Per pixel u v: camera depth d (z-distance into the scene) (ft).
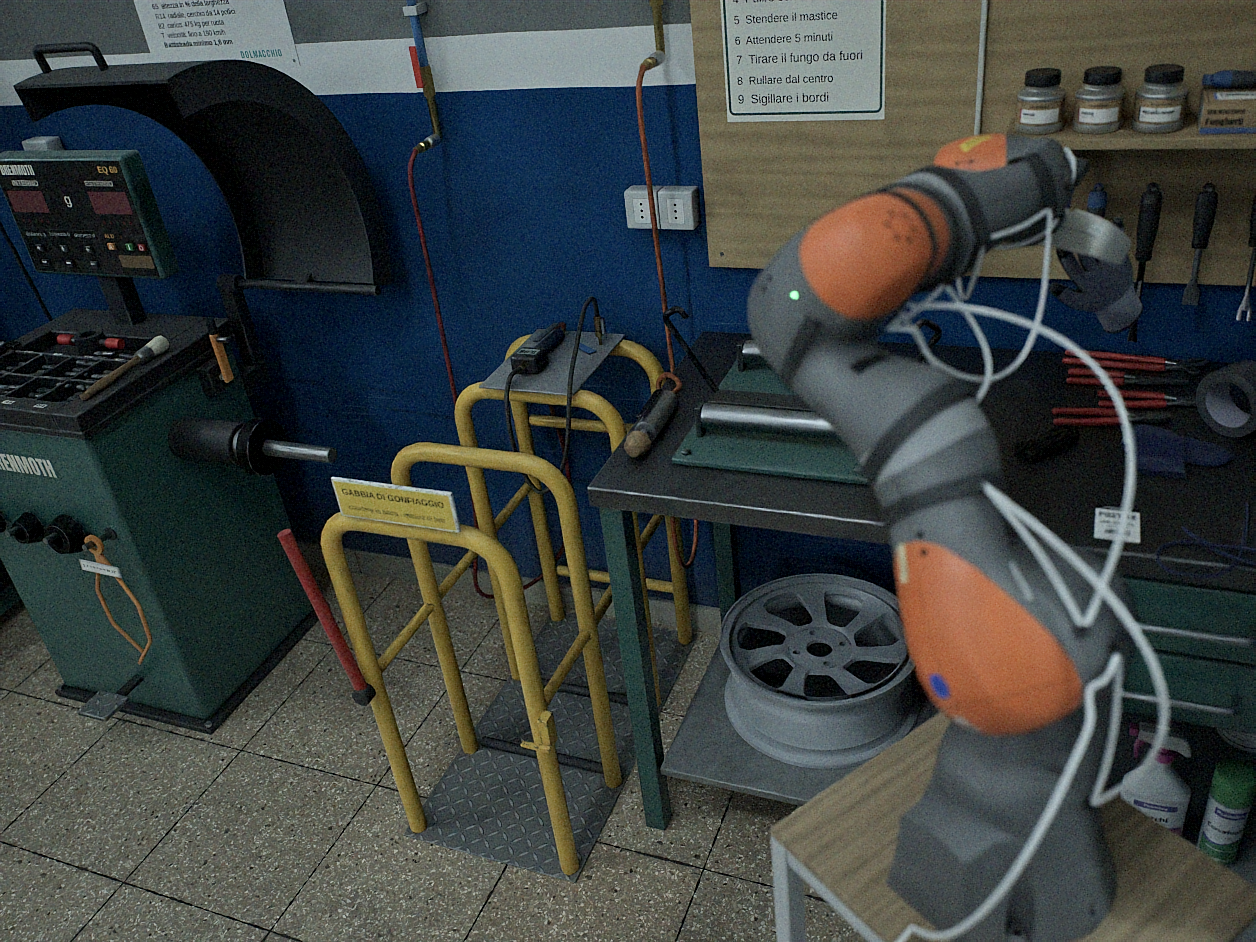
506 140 7.554
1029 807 3.712
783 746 7.173
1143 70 5.828
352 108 7.888
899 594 3.648
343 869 7.563
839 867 4.302
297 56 7.823
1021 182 4.254
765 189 6.978
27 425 7.636
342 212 8.085
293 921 7.241
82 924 7.419
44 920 7.485
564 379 7.352
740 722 7.465
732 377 6.890
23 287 10.323
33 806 8.429
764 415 6.037
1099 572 3.483
